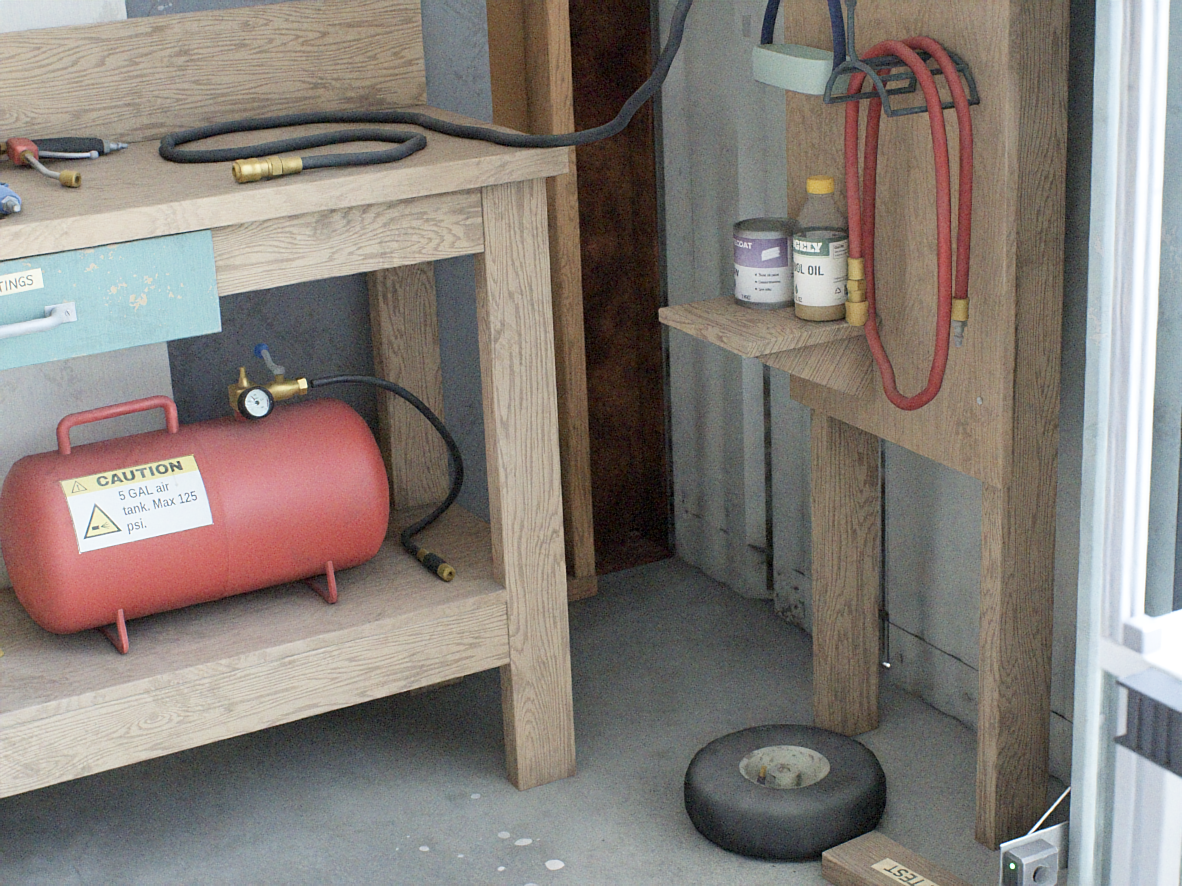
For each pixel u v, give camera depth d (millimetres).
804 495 3187
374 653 2640
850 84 2378
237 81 2762
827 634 2848
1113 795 2301
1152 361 1261
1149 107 1212
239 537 2573
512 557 2703
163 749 2530
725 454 3384
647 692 3087
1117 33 2000
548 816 2740
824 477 2777
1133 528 1297
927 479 2894
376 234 2490
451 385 3197
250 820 2765
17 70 2616
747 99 3134
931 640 2962
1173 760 1242
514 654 2744
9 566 2550
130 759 2512
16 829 2767
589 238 3444
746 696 3059
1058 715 2733
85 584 2491
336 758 2927
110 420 2858
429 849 2671
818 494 2798
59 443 2543
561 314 3280
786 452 3209
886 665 3139
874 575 2860
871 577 2858
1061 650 2707
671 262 3411
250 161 2409
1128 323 1247
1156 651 1301
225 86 2755
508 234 2577
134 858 2680
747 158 3164
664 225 3467
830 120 2573
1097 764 2295
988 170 2321
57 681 2498
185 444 2586
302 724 3034
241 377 2641
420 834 2709
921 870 2493
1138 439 1277
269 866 2646
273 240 2428
